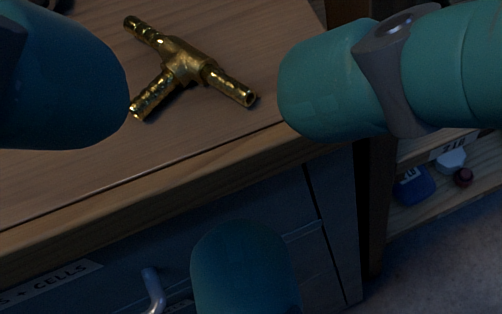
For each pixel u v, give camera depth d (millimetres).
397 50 62
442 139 532
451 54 55
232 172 218
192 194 218
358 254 603
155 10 234
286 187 322
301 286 608
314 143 231
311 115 77
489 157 882
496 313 1106
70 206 197
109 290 332
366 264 968
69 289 301
